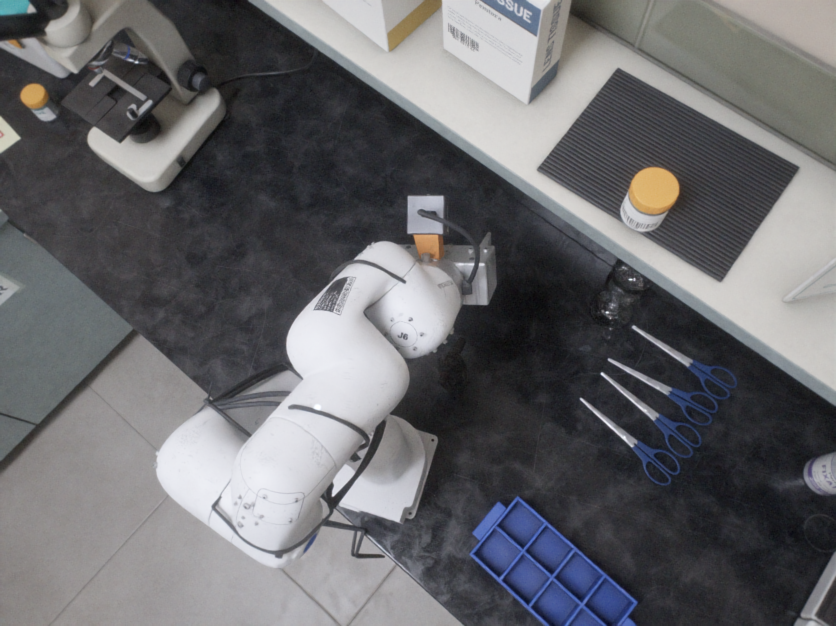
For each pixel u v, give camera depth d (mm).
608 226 708
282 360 1141
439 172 1237
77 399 2035
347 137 1270
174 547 1889
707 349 1111
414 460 1004
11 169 1282
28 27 936
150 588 1859
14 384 1749
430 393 1111
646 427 1077
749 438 1064
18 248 1487
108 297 1192
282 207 1231
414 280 696
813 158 726
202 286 1190
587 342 1125
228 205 1237
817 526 1020
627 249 699
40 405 1885
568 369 1112
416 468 1000
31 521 1931
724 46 692
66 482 1960
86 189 1262
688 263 691
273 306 1172
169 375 2044
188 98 1238
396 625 1800
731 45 685
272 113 1294
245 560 1869
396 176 1239
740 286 681
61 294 1679
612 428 1077
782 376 1069
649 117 741
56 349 1792
